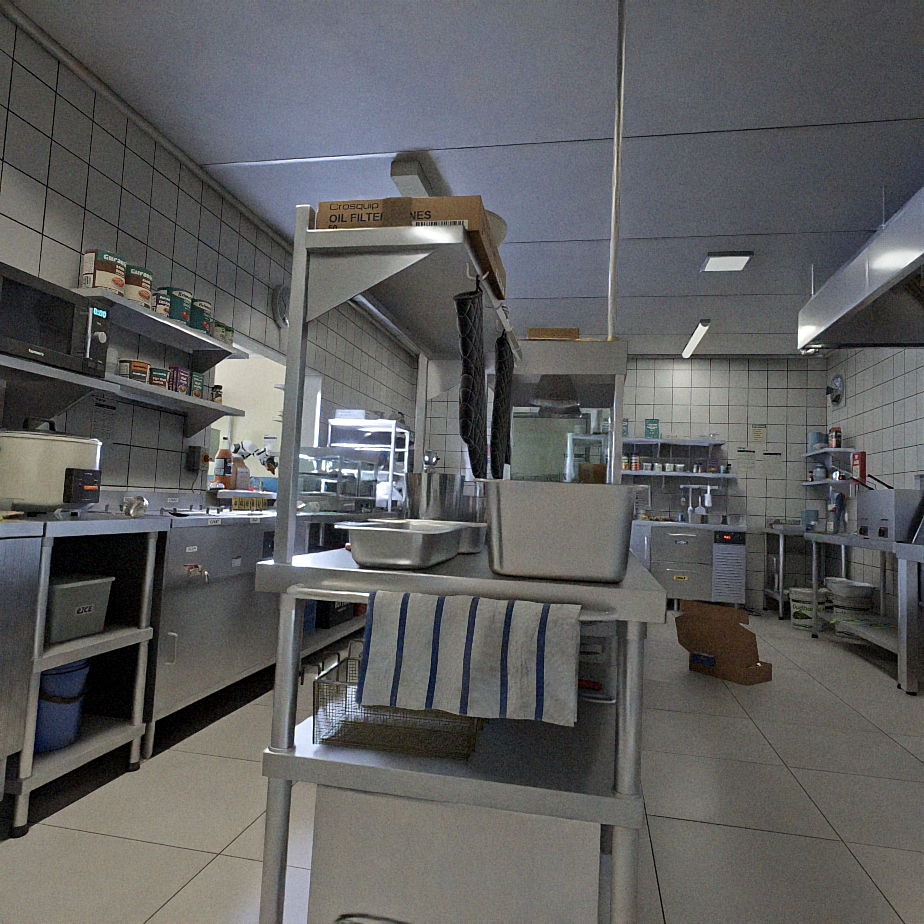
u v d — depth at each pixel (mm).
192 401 3174
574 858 975
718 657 3975
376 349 6627
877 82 2631
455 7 2336
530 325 6431
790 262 4534
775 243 4230
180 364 3519
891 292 4543
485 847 1002
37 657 1871
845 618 5134
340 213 1082
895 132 2964
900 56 2478
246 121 3116
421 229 1028
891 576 5382
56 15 2468
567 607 883
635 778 925
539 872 982
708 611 3976
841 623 4919
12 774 1876
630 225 4062
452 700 894
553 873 978
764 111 2854
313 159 3433
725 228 4042
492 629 889
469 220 1041
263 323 4376
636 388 7421
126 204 3082
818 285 4957
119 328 3062
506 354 1410
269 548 3187
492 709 884
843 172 3326
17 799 1838
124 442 3118
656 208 3818
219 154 3434
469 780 963
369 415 5548
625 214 3914
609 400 2505
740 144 3117
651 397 7380
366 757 1025
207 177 3630
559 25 2400
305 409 5333
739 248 4336
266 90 2869
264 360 8369
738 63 2558
